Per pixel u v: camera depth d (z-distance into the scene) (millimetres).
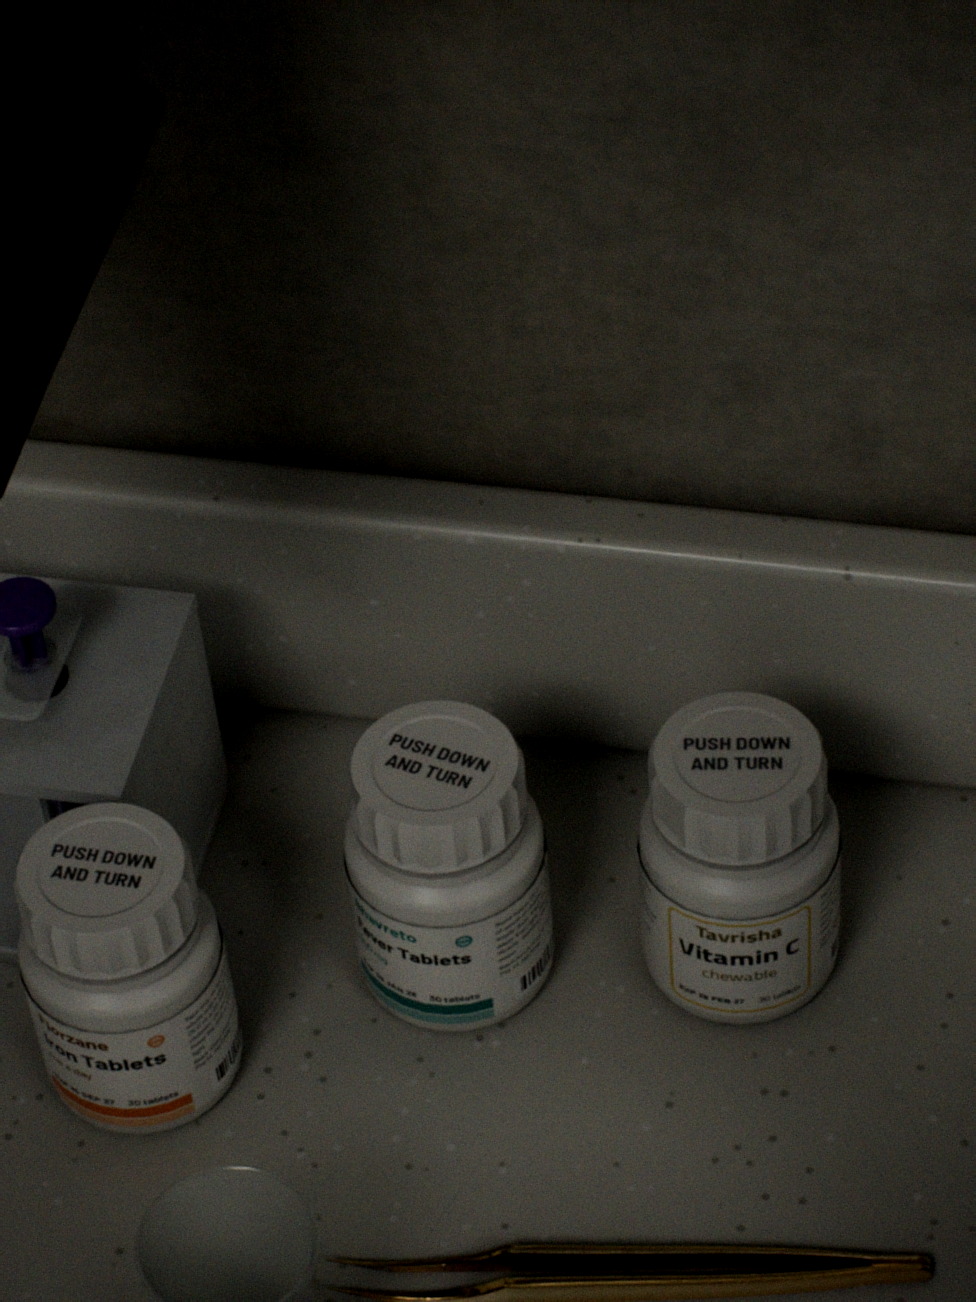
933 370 719
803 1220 708
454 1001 737
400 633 785
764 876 709
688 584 753
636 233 709
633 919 766
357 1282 705
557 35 675
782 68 669
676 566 749
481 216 715
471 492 765
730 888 710
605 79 681
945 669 755
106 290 755
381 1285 704
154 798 740
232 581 785
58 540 787
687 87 678
